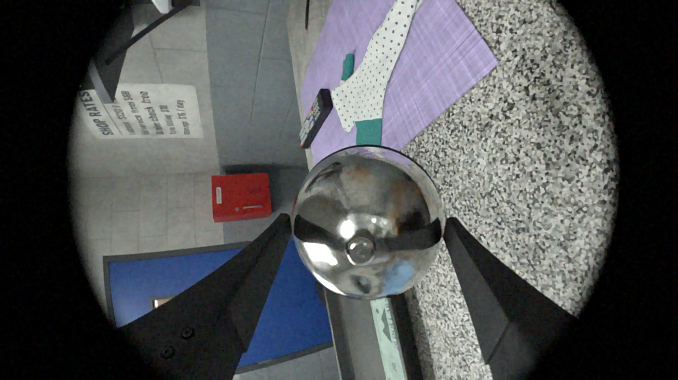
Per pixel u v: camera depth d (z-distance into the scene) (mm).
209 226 1808
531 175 164
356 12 376
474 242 87
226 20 781
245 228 1909
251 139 1595
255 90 1159
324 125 523
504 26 172
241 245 1852
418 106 265
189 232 1735
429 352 261
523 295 60
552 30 139
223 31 819
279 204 2088
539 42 150
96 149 1264
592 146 126
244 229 1904
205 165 1816
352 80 389
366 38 354
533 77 157
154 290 1504
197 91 1072
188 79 989
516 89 170
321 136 543
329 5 476
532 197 164
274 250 96
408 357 268
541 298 58
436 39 235
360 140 380
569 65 134
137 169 1628
